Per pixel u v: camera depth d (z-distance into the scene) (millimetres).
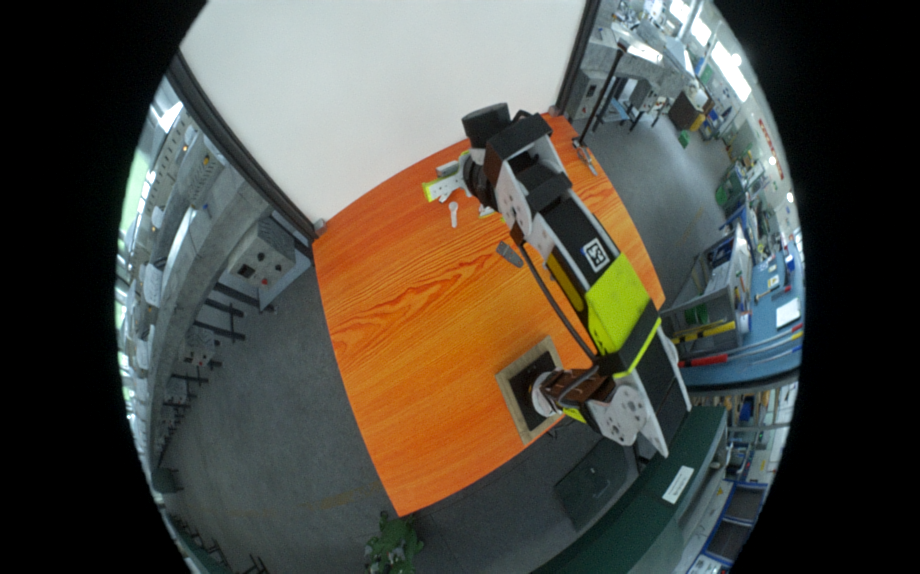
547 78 645
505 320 636
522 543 1119
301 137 412
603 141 1815
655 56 815
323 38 252
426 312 643
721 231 1679
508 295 651
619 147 1814
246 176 331
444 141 736
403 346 623
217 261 631
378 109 499
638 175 1741
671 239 1591
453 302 648
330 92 373
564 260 182
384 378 605
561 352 615
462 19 369
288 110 329
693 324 1164
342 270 672
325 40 259
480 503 1204
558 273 198
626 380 158
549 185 199
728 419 1079
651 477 651
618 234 695
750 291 557
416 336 629
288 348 1410
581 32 447
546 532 1129
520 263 668
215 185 454
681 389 133
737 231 719
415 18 325
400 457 559
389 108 515
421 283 660
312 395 1343
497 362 613
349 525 1137
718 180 1980
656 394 139
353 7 232
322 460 1243
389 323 637
